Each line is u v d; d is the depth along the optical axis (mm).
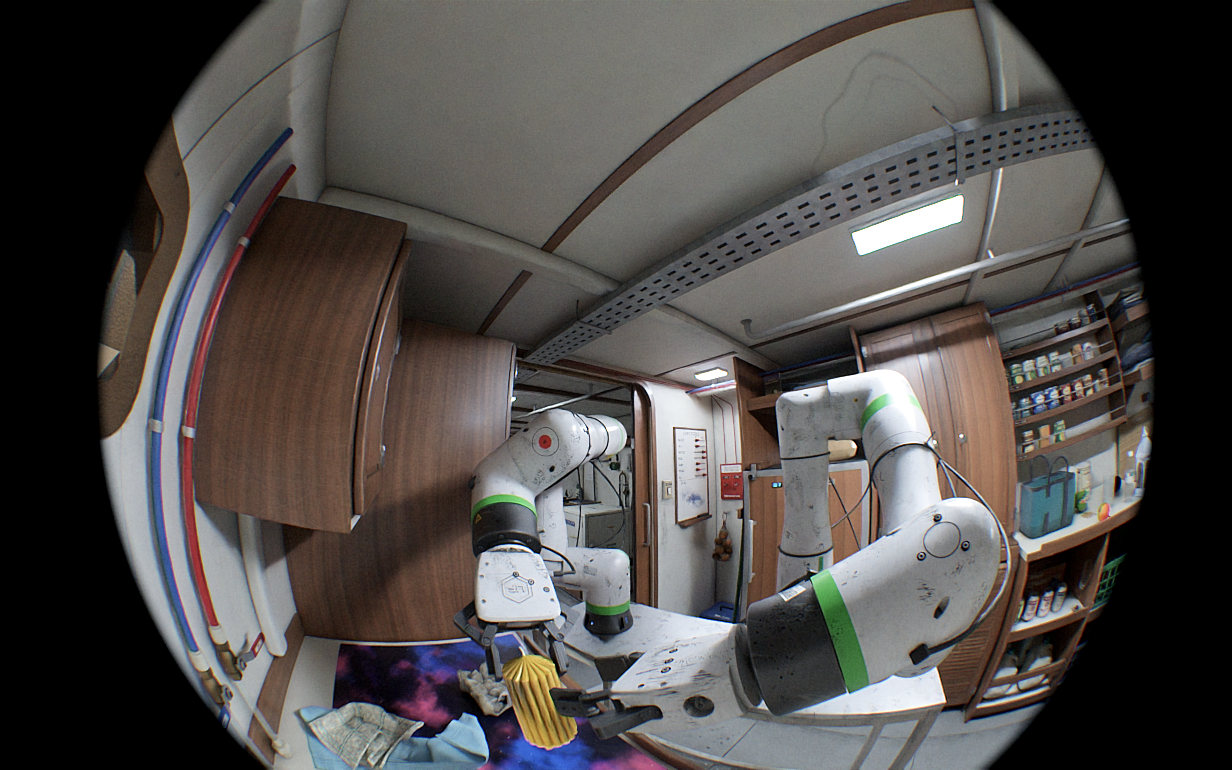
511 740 235
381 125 279
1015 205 219
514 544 352
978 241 417
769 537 1138
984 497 554
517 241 664
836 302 931
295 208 219
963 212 360
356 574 436
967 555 77
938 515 112
